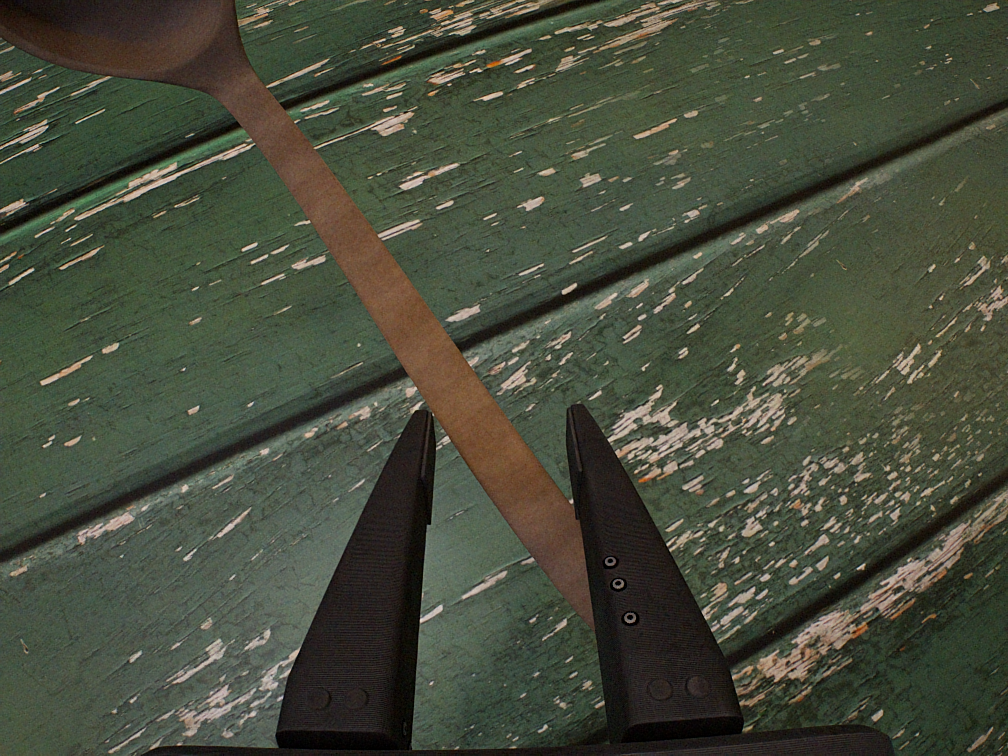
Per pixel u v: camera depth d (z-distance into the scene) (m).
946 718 0.319
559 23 0.486
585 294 0.404
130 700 0.319
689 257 0.415
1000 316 0.405
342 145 0.442
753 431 0.375
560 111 0.455
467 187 0.431
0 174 0.435
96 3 0.186
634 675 0.122
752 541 0.353
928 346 0.396
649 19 0.490
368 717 0.117
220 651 0.329
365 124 0.449
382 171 0.434
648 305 0.402
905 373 0.389
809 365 0.390
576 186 0.432
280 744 0.118
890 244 0.422
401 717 0.125
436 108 0.454
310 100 0.456
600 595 0.144
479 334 0.394
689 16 0.492
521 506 0.188
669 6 0.496
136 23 0.195
